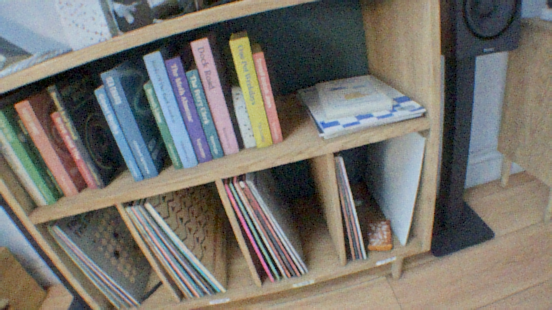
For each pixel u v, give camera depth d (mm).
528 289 727
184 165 608
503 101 991
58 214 576
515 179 1110
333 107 627
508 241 878
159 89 530
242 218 657
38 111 530
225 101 586
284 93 874
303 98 763
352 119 607
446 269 856
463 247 885
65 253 657
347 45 829
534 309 677
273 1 443
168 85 530
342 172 640
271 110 589
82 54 436
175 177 585
